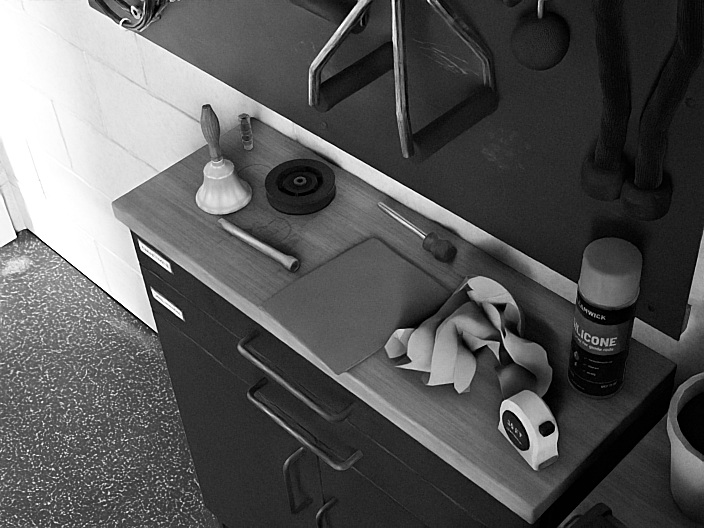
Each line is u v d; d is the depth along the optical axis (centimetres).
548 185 127.6
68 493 230.9
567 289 138.2
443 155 139.2
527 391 120.1
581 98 116.3
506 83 123.5
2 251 288.6
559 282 138.6
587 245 128.3
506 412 119.8
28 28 219.7
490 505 127.1
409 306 138.7
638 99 110.5
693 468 106.9
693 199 112.4
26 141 257.5
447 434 124.6
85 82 213.4
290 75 155.3
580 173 116.1
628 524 114.6
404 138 116.4
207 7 161.8
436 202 145.9
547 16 109.5
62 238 276.2
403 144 117.0
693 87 104.7
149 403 247.5
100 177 234.5
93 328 265.8
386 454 140.5
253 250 149.3
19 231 298.7
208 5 161.3
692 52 97.3
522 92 122.4
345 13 133.0
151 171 213.0
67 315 269.6
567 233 129.8
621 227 122.4
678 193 113.5
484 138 131.5
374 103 144.1
